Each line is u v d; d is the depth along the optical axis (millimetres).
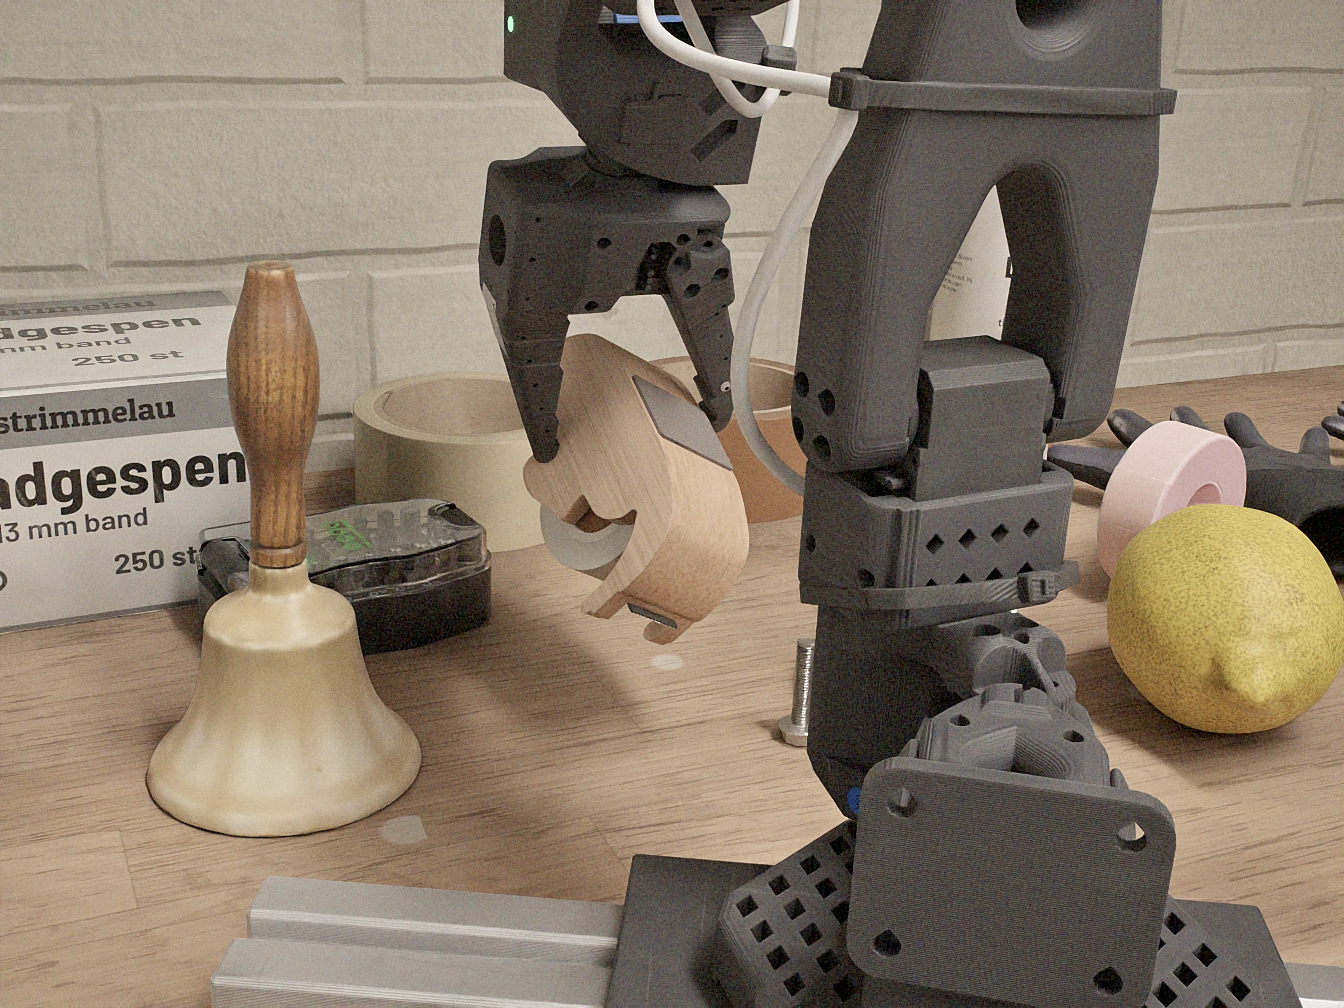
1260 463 737
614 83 440
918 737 330
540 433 513
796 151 800
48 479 572
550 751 524
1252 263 947
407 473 662
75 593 591
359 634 576
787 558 681
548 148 484
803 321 325
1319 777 531
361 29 695
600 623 614
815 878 356
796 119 794
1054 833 267
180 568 605
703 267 477
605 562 506
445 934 370
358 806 481
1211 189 916
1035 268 337
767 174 798
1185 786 522
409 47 705
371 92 706
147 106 670
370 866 461
